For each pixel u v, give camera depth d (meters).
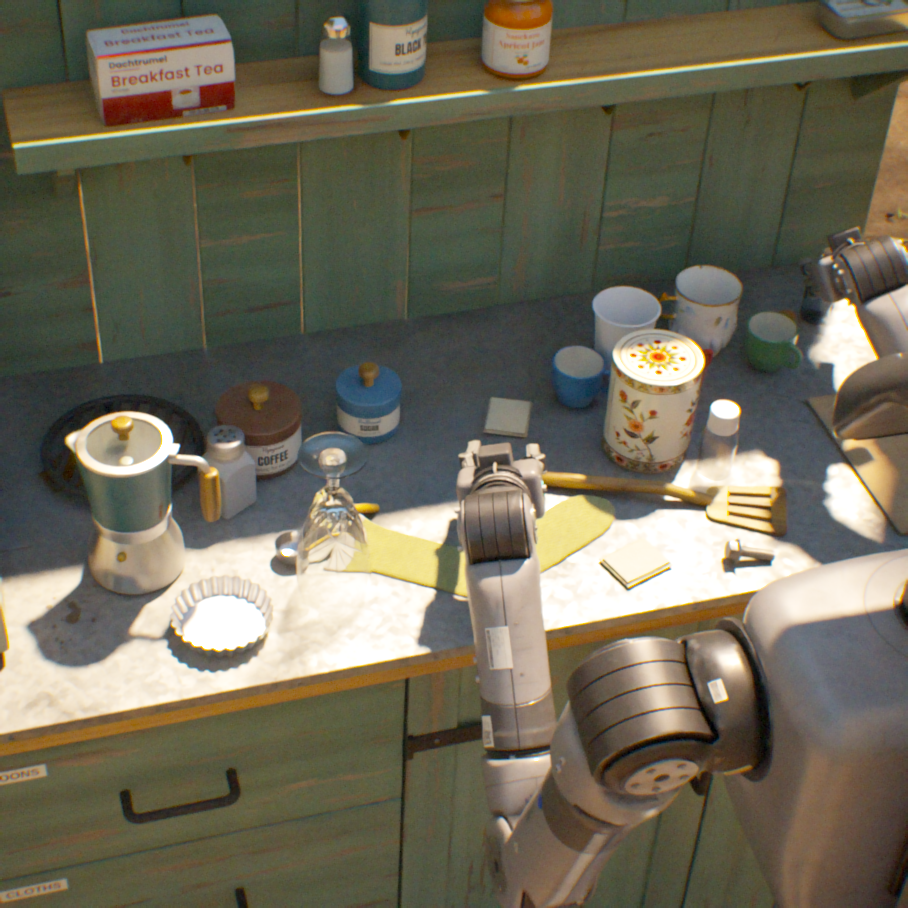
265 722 1.746
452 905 2.074
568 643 1.776
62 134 1.726
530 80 1.838
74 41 1.779
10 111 1.757
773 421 2.010
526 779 1.571
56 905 1.850
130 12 1.775
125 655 1.706
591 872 1.491
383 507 1.879
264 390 1.878
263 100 1.789
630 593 1.792
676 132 2.067
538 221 2.098
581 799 1.341
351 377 1.951
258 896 1.941
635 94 1.839
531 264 2.139
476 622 1.601
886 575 1.315
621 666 1.289
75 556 1.808
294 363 2.065
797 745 1.232
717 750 1.282
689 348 1.899
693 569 1.822
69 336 2.019
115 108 1.727
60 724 1.642
